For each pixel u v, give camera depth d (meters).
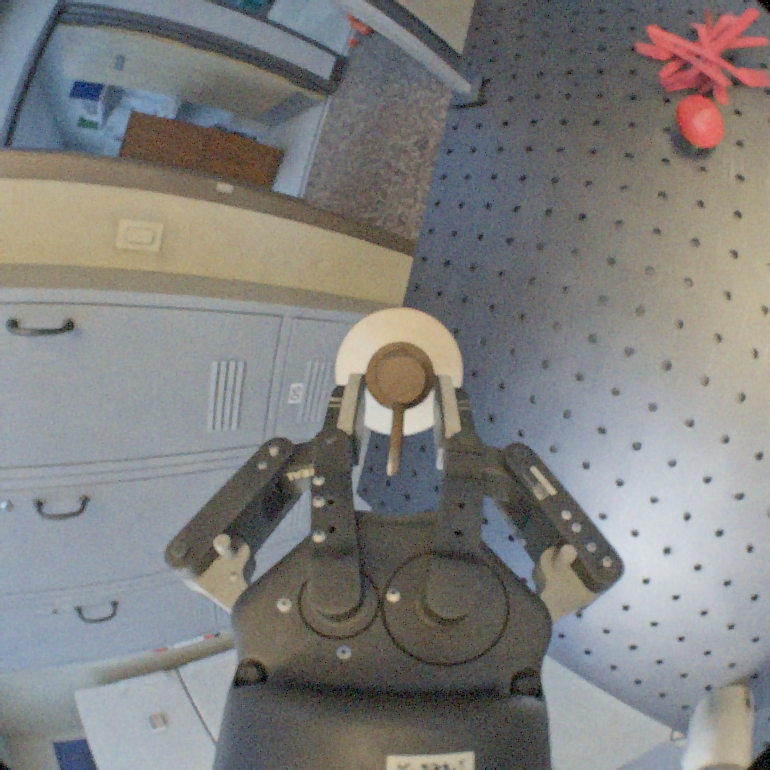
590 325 0.392
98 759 0.487
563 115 0.378
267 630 0.069
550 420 0.434
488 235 0.491
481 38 0.448
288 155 2.499
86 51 1.119
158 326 0.467
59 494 0.417
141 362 0.467
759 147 0.190
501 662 0.062
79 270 0.526
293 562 0.085
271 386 0.647
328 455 0.116
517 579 0.080
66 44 0.961
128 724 0.698
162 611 0.628
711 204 0.259
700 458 0.290
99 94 1.687
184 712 0.864
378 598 0.077
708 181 0.255
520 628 0.068
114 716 0.698
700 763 0.111
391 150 1.679
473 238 0.510
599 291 0.380
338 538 0.086
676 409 0.314
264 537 0.112
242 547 0.095
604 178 0.355
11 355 0.318
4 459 0.336
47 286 0.340
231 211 0.810
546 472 0.106
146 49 1.296
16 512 0.361
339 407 0.144
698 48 0.172
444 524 0.088
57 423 0.394
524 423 0.462
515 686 0.057
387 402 0.157
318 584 0.073
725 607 0.233
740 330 0.253
